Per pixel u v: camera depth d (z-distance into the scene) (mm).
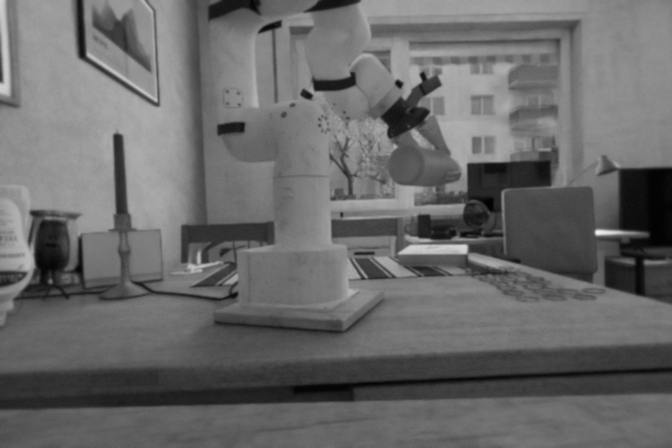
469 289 691
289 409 58
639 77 2821
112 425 55
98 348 443
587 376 397
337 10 634
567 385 396
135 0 1761
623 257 2738
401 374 390
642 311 513
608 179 2834
